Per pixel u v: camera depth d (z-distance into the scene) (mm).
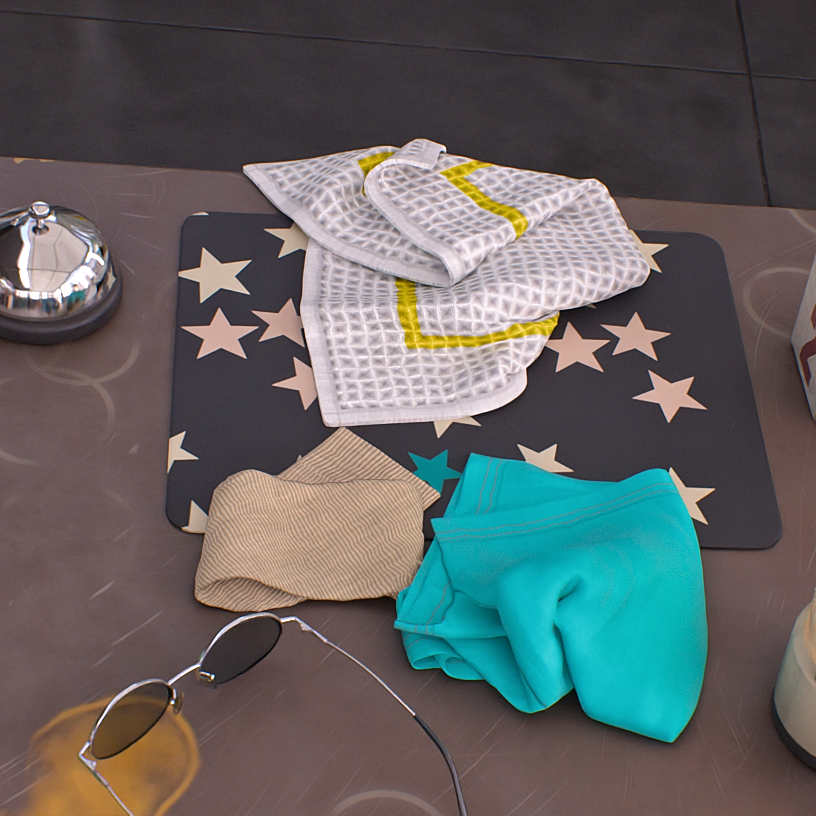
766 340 1193
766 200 2472
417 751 975
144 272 1187
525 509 1070
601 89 2590
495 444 1114
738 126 2562
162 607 1021
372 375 1138
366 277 1193
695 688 1005
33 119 2453
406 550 1042
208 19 2621
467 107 2541
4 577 1025
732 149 2529
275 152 2449
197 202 1233
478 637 1002
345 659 1008
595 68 2620
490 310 1147
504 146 2495
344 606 1031
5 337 1136
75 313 1131
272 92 2528
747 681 1021
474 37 2643
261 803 948
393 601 1036
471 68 2597
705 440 1130
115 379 1126
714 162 2509
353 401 1123
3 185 1229
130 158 2419
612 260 1191
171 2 2639
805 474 1122
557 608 979
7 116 2453
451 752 976
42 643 999
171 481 1076
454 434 1117
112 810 938
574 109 2557
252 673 998
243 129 2474
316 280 1184
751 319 1204
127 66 2539
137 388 1123
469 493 1084
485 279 1163
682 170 2492
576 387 1150
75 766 952
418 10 2673
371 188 1213
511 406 1135
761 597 1059
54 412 1105
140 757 959
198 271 1189
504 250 1192
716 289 1217
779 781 981
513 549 1047
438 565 1031
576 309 1194
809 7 2755
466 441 1114
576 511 1069
